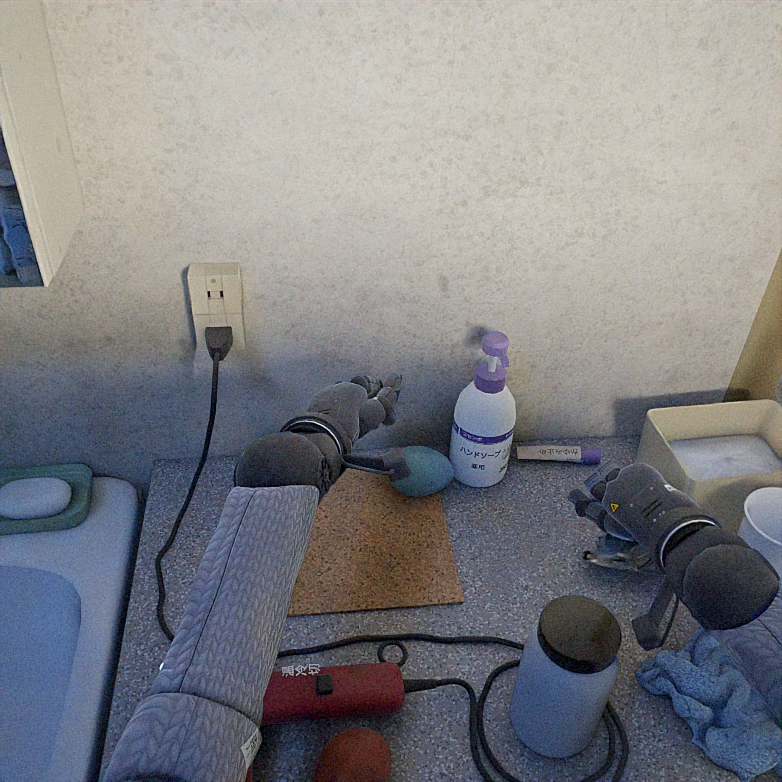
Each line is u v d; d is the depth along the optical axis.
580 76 0.720
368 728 0.637
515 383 0.944
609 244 0.837
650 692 0.714
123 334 0.833
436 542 0.852
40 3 0.620
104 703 0.726
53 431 0.903
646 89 0.735
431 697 0.710
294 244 0.792
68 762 0.667
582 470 0.958
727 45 0.718
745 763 0.625
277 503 0.543
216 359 0.768
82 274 0.784
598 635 0.598
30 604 0.864
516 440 1.004
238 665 0.462
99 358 0.849
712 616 0.586
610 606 0.798
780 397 0.994
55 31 0.642
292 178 0.748
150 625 0.757
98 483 0.933
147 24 0.648
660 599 0.669
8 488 0.878
